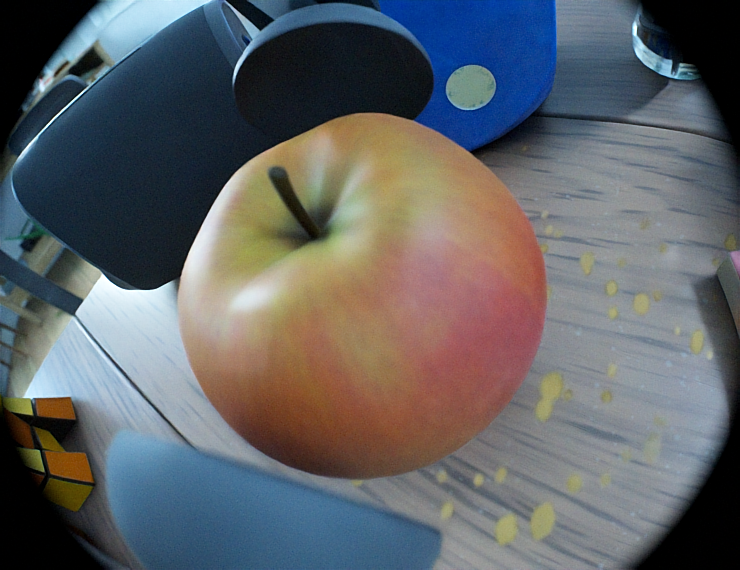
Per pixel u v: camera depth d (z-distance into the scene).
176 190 0.110
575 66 0.138
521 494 0.072
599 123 0.117
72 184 0.099
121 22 1.833
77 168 0.096
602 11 0.154
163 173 0.105
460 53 0.099
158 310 0.153
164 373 0.131
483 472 0.077
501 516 0.071
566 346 0.084
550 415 0.078
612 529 0.061
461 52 0.098
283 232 0.055
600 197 0.102
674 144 0.101
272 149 0.062
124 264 0.128
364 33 0.061
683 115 0.105
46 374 0.166
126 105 0.089
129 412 0.127
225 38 0.085
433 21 0.092
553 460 0.073
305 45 0.065
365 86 0.077
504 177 0.120
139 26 1.884
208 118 0.096
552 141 0.120
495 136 0.123
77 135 0.091
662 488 0.061
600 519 0.063
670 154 0.100
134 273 0.133
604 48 0.138
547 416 0.078
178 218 0.119
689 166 0.095
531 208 0.109
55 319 1.715
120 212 0.111
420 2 0.088
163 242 0.125
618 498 0.064
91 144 0.093
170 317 0.147
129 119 0.091
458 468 0.079
